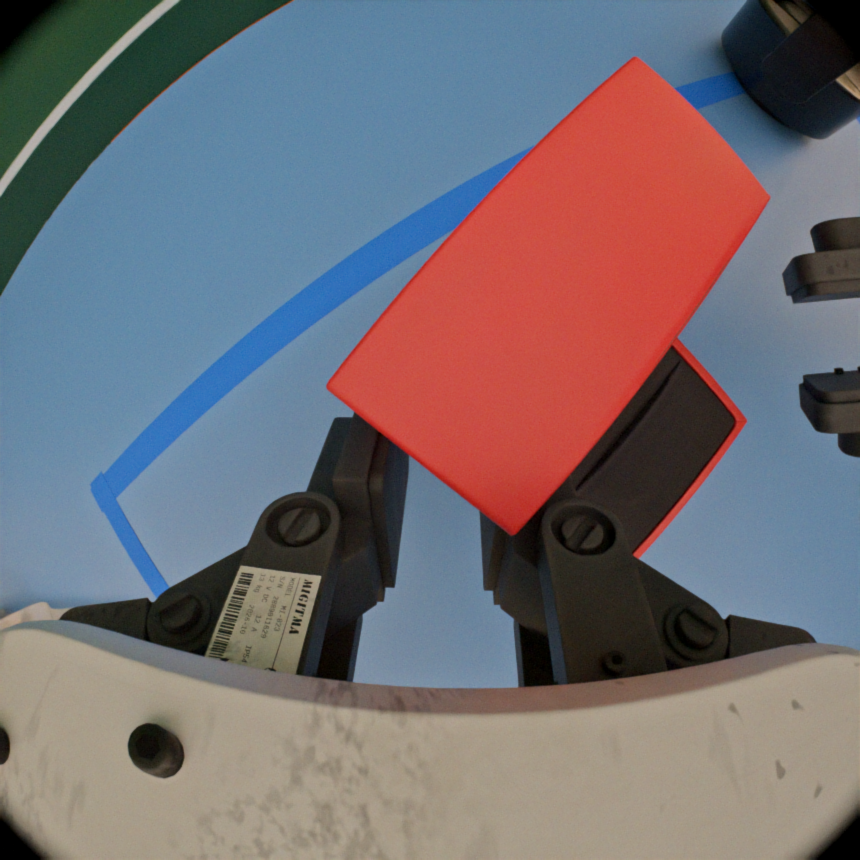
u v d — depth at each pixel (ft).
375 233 0.418
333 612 0.201
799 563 0.417
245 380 0.450
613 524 0.181
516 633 0.220
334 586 0.174
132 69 0.329
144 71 0.348
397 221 0.415
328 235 0.423
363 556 0.197
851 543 0.404
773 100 0.289
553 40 0.363
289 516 0.189
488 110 0.388
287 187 0.419
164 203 0.432
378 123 0.400
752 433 0.406
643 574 0.177
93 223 0.444
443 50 0.379
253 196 0.423
